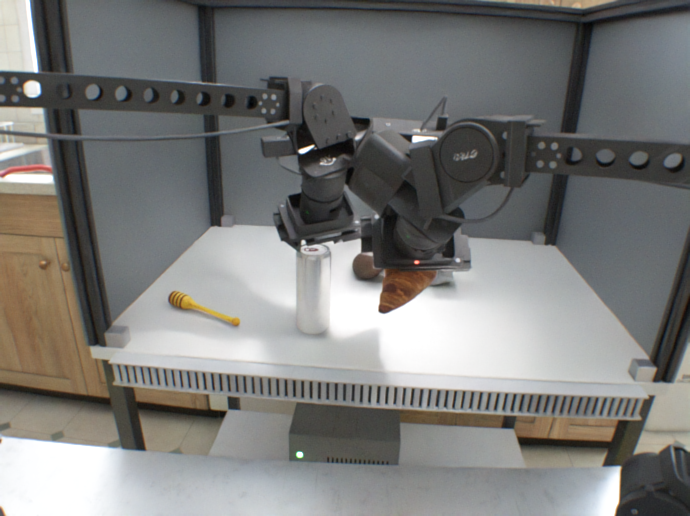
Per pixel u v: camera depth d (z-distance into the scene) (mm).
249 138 1242
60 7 585
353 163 620
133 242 889
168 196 1030
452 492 670
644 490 454
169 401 1704
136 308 879
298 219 689
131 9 810
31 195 1452
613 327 871
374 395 716
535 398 700
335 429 1050
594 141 393
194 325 833
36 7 569
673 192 736
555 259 1176
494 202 1261
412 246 517
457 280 1043
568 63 1120
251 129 529
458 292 989
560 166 413
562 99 1152
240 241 1214
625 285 879
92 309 738
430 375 730
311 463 715
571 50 1108
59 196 664
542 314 912
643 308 810
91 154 734
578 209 1121
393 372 734
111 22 753
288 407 1659
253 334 814
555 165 413
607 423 1583
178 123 1054
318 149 630
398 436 1036
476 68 1141
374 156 480
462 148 422
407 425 1486
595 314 917
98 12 714
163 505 629
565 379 721
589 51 1078
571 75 1119
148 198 938
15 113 1970
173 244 1072
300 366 741
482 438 1439
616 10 882
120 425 829
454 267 589
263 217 1320
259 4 1092
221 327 831
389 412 1108
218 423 1781
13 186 1408
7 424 1692
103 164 770
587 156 400
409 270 590
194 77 1122
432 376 727
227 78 1189
